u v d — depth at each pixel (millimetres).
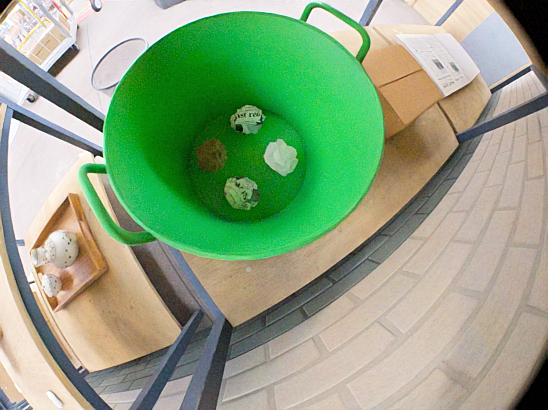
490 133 394
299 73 343
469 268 189
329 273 577
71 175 574
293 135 518
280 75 375
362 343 245
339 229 512
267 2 786
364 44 193
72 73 763
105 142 216
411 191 518
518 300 64
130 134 275
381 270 398
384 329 240
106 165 213
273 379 277
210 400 215
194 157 513
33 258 465
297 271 507
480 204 259
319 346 307
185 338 500
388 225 585
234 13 228
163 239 210
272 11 781
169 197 345
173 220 279
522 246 98
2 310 109
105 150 214
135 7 792
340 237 511
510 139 240
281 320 479
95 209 159
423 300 227
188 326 563
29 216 719
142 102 285
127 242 174
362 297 362
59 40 568
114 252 564
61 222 559
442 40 534
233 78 401
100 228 566
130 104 259
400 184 519
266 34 276
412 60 378
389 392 133
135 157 286
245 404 238
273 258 508
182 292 716
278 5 785
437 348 137
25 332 110
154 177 331
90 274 553
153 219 236
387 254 436
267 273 506
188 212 361
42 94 201
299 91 389
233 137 516
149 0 795
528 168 129
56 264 446
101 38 777
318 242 510
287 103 452
